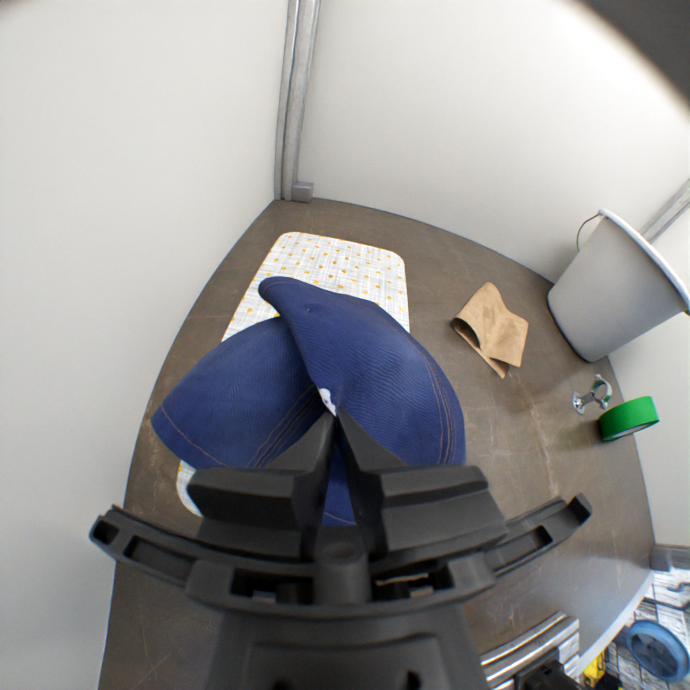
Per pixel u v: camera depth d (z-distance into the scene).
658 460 0.196
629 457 0.244
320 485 0.076
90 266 0.077
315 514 0.067
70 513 0.053
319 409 0.157
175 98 0.073
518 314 0.361
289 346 0.129
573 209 0.317
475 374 0.262
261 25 0.081
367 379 0.125
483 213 0.413
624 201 0.229
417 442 0.141
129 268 0.116
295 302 0.131
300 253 0.311
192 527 0.122
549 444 0.229
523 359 0.300
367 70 0.190
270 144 0.278
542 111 0.174
